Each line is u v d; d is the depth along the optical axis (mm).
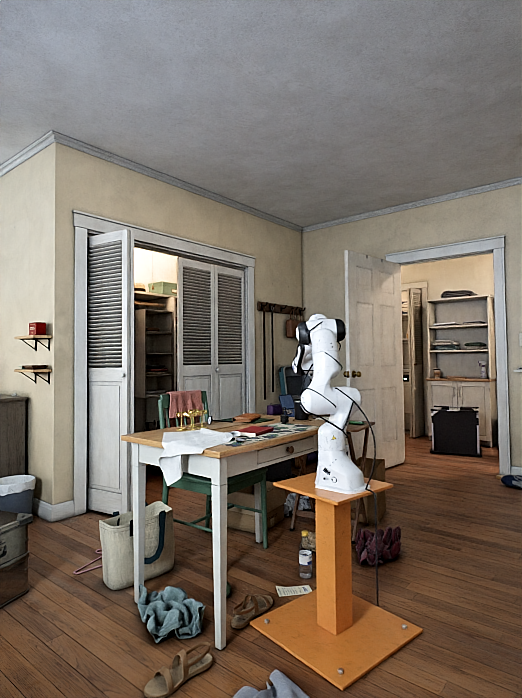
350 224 5033
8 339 3540
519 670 1545
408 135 3181
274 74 2482
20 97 2673
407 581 2166
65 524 2967
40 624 1844
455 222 4318
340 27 2134
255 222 4775
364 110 2853
